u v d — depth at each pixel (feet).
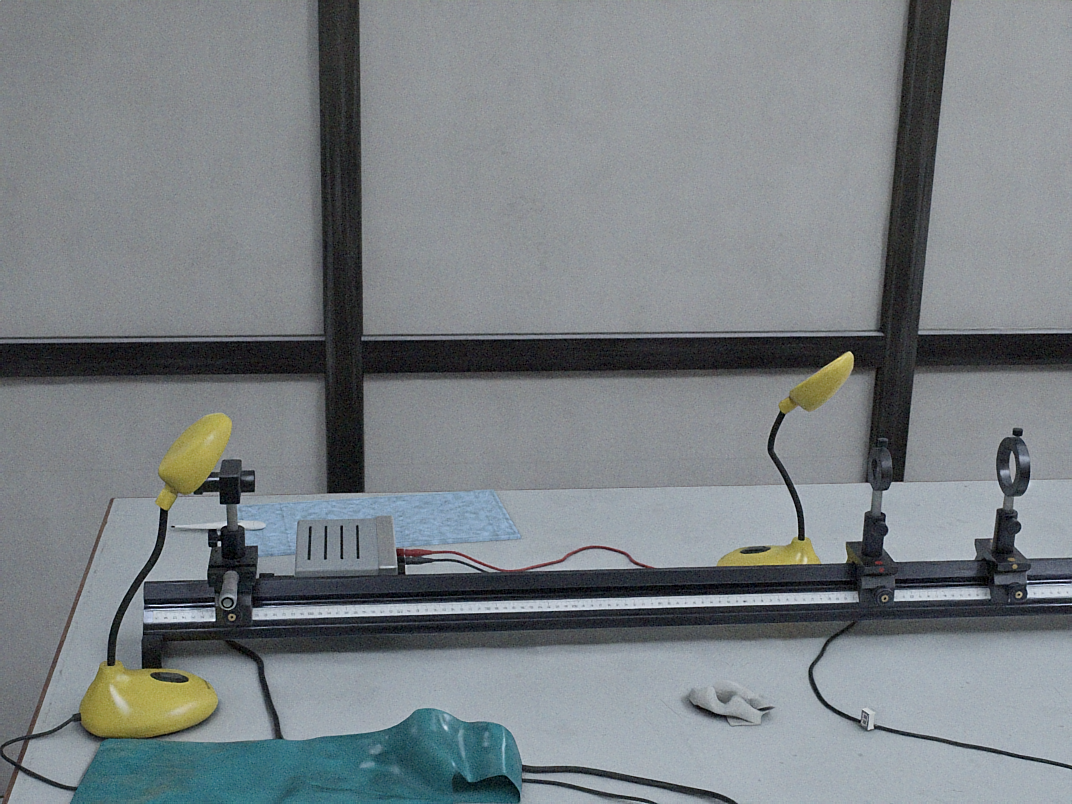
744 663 6.176
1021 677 6.122
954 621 6.565
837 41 9.357
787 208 9.631
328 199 9.223
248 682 5.946
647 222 9.561
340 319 9.447
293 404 9.662
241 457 9.727
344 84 9.035
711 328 9.810
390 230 9.403
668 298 9.721
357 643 6.260
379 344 9.521
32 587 9.833
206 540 7.167
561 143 9.359
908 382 9.973
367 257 9.437
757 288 9.764
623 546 7.209
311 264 9.413
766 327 9.848
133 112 9.036
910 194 9.602
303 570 6.285
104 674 5.552
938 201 9.723
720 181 9.534
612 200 9.497
